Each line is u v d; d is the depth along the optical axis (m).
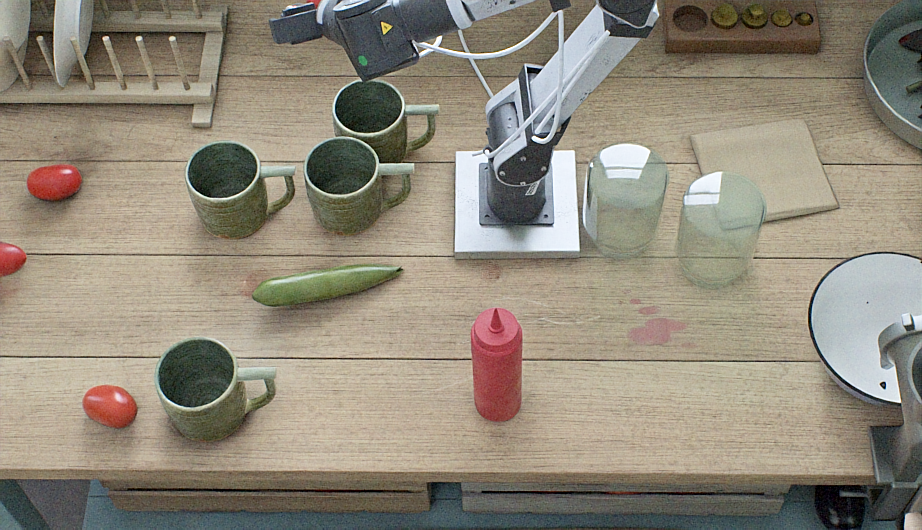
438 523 2.068
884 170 1.667
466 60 1.765
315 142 1.695
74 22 1.624
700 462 1.463
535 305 1.568
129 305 1.572
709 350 1.535
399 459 1.467
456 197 1.627
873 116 1.711
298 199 1.649
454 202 1.645
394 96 1.644
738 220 1.623
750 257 1.602
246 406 1.485
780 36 1.743
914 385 1.262
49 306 1.572
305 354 1.536
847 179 1.660
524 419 1.491
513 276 1.589
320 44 1.781
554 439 1.478
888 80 1.739
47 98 1.706
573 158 1.656
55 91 1.703
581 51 1.390
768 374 1.518
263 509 2.059
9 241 1.620
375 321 1.558
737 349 1.536
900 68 1.749
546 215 1.610
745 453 1.468
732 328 1.550
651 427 1.485
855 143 1.689
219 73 1.752
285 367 1.527
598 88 1.738
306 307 1.569
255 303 1.572
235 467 1.463
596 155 1.682
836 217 1.630
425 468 1.461
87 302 1.574
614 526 2.064
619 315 1.560
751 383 1.513
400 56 1.326
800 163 1.665
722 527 2.062
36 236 1.623
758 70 1.752
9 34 1.647
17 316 1.565
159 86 1.706
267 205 1.625
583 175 1.666
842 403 1.499
